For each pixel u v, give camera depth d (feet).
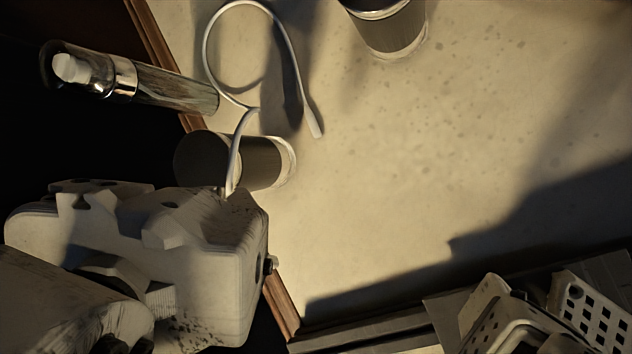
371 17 0.607
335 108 0.993
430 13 0.876
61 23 1.706
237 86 1.110
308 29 1.003
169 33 1.195
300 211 1.064
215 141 0.719
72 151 2.536
